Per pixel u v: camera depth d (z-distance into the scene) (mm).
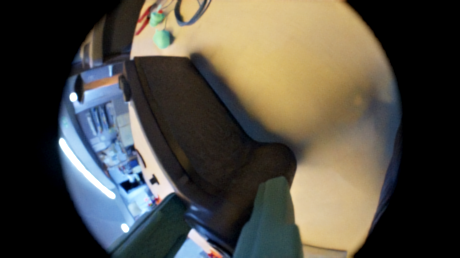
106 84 263
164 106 80
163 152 66
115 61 1314
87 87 195
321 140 86
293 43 74
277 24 73
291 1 54
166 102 83
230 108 132
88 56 257
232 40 102
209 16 103
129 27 365
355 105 60
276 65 89
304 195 109
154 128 70
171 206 60
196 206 52
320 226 103
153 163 460
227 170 78
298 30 66
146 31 206
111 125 2239
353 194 72
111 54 403
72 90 1109
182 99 94
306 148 96
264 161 79
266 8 70
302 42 69
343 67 57
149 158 485
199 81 121
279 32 76
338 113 71
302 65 77
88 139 1688
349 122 67
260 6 71
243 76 111
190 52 139
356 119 62
